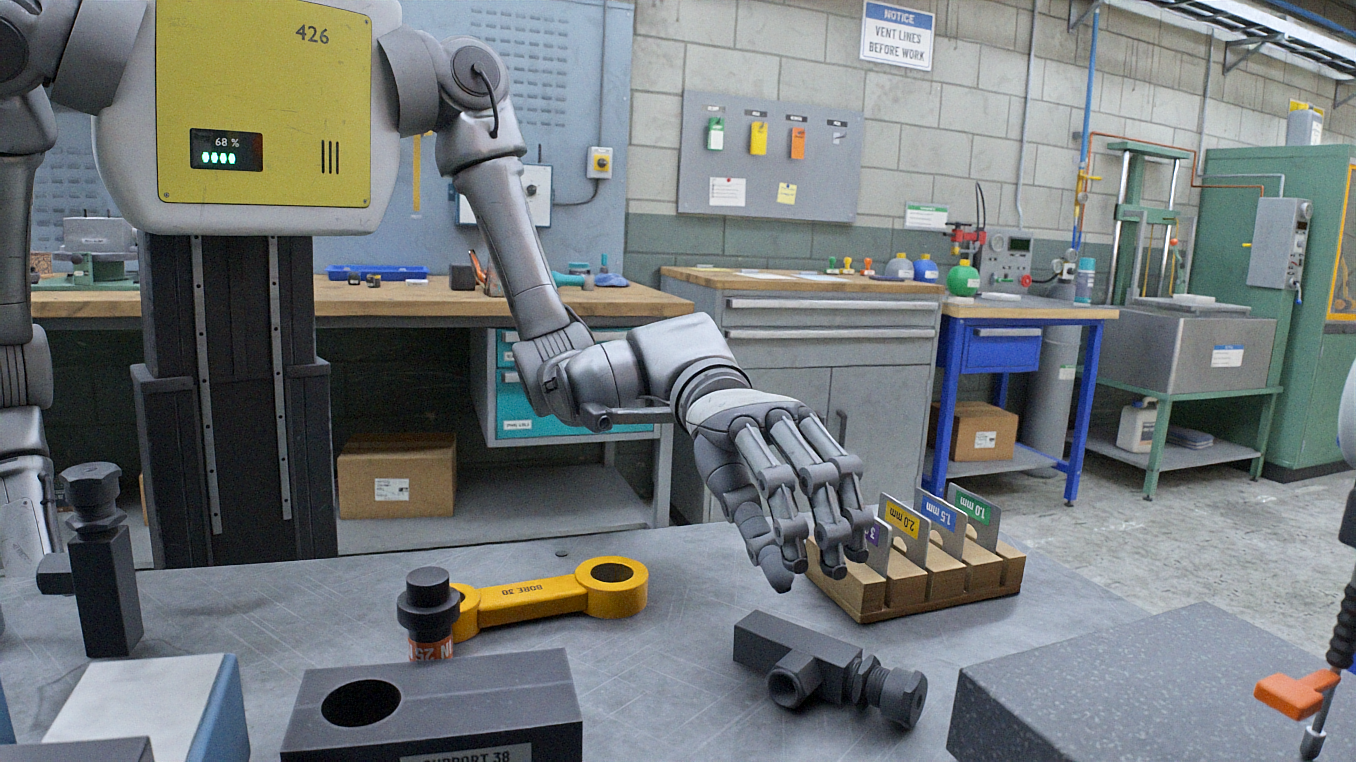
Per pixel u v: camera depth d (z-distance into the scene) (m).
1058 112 3.358
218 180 0.689
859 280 2.625
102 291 1.697
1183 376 3.063
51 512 0.715
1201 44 3.638
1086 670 0.347
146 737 0.239
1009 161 3.304
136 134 0.644
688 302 2.064
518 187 0.899
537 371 0.859
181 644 0.414
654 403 0.595
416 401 2.569
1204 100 3.716
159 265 0.821
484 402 2.030
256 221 0.721
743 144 2.804
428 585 0.394
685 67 2.690
